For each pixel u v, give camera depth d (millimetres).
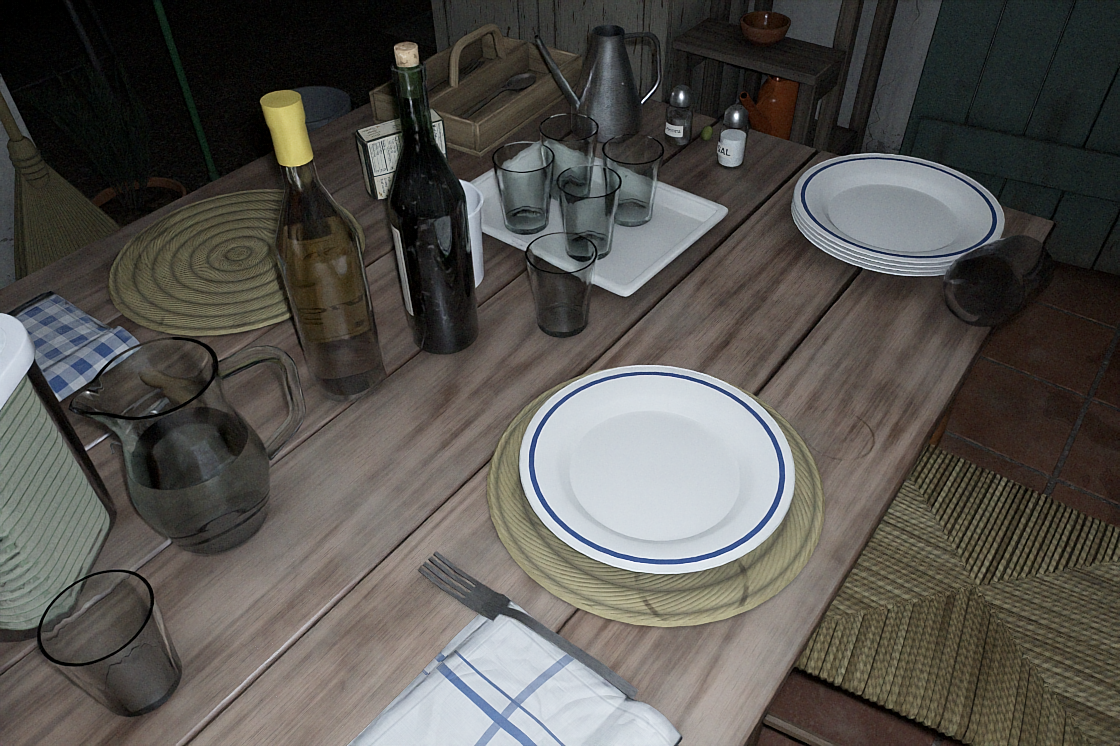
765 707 619
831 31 2362
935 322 924
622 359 890
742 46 2076
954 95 2101
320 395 859
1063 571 1049
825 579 693
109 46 2677
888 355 887
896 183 1083
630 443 788
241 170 1187
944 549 1077
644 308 950
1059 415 1854
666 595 678
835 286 973
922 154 2207
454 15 2561
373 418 834
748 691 625
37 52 3382
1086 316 2094
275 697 628
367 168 1094
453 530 735
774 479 733
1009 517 1106
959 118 2128
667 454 777
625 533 714
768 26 2107
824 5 2333
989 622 1006
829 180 1072
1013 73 2009
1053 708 922
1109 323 2074
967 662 962
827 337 909
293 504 758
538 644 652
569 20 2317
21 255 1863
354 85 3112
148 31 3518
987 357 1995
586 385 819
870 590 1033
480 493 764
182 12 3666
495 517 737
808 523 726
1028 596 1025
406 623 670
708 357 890
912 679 947
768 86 2273
